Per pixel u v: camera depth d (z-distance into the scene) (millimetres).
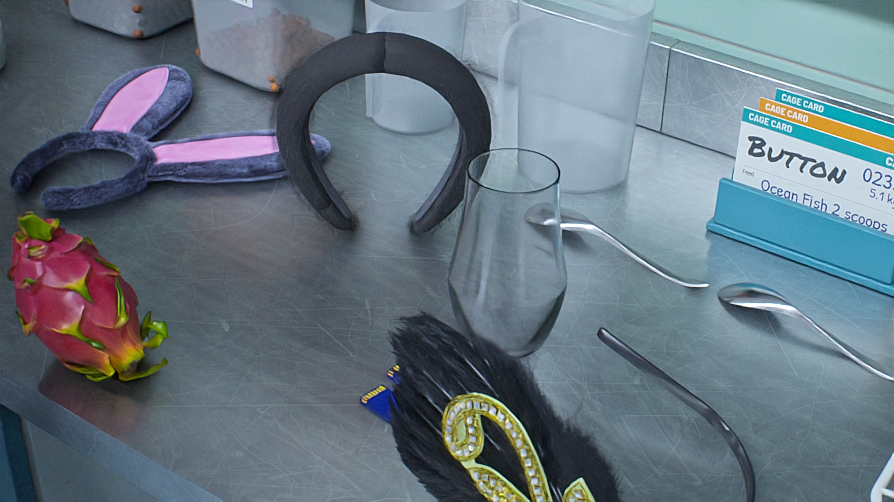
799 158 1084
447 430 774
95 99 1249
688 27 1253
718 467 872
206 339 943
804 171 1086
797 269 1093
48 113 1217
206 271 1017
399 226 1099
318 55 997
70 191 1069
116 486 1095
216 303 982
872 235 1058
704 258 1096
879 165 1049
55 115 1215
